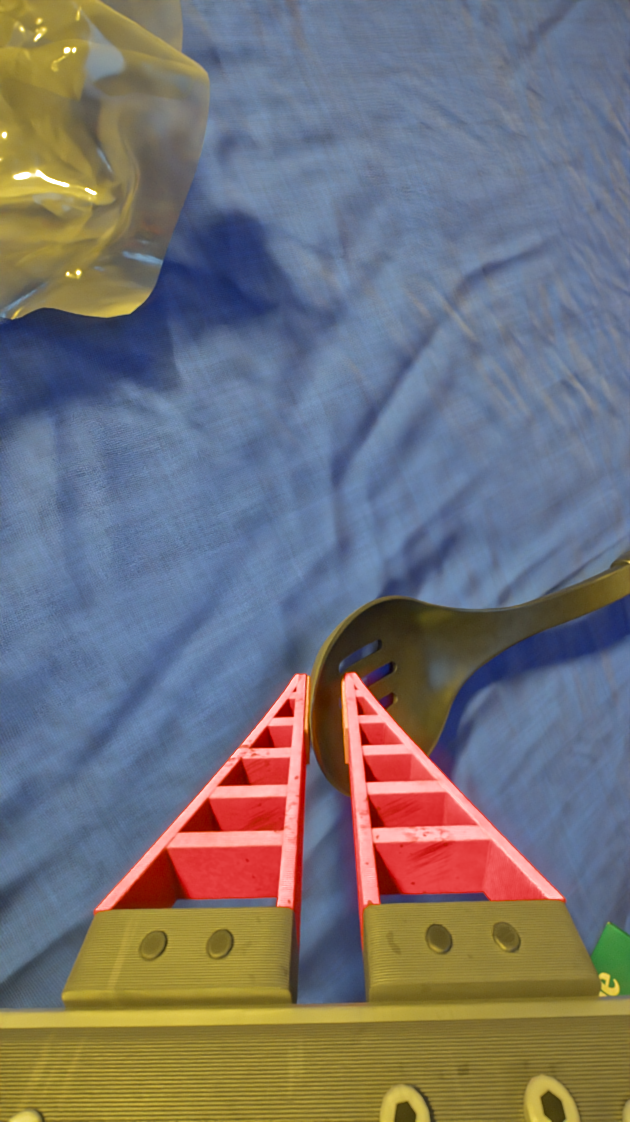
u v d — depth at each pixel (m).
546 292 0.245
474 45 0.237
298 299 0.188
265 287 0.183
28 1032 0.064
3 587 0.142
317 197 0.195
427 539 0.204
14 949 0.136
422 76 0.222
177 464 0.165
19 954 0.137
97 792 0.148
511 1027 0.063
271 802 0.107
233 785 0.117
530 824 0.215
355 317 0.198
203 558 0.166
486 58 0.240
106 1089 0.058
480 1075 0.058
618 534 0.253
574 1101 0.056
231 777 0.115
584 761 0.231
